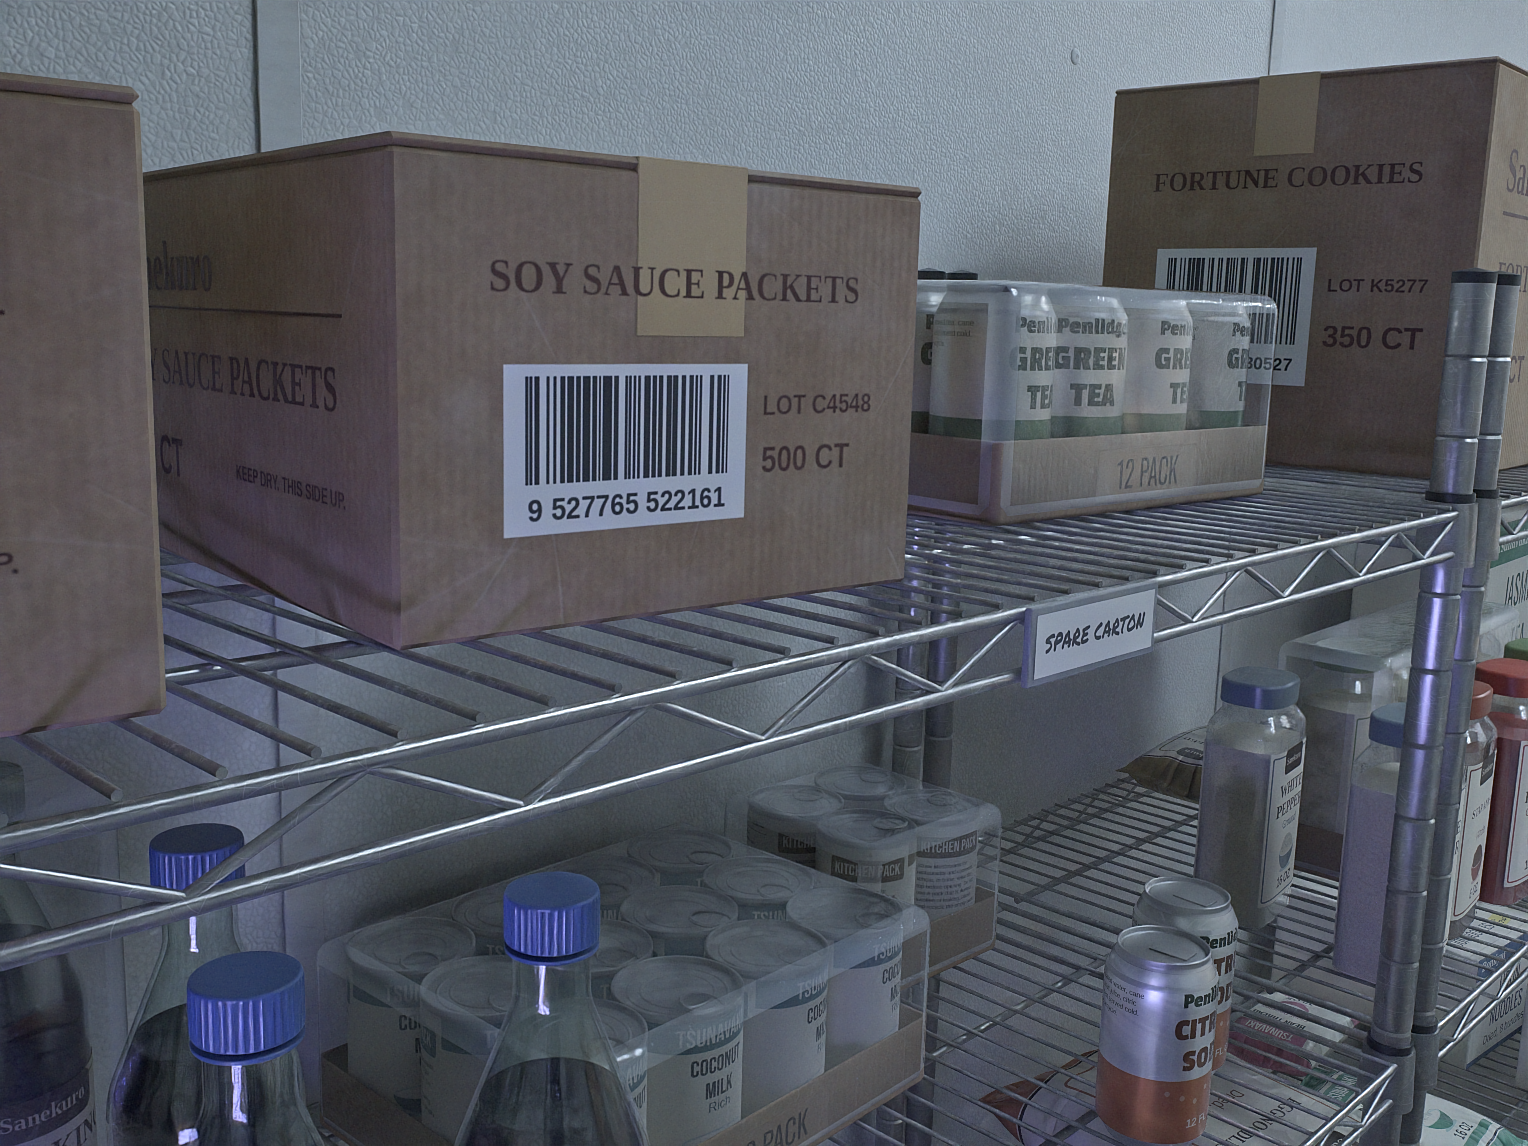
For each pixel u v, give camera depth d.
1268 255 1.140
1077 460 0.801
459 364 0.459
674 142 1.030
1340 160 1.095
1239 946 1.924
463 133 0.906
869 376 0.574
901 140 1.206
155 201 0.596
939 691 0.545
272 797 0.876
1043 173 1.358
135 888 0.331
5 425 0.349
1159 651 1.651
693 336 0.516
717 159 1.062
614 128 0.990
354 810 0.918
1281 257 1.133
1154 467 0.852
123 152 0.357
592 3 0.963
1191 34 1.513
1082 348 0.809
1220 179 1.160
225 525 0.568
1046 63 1.337
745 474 0.541
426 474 0.457
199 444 0.582
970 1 1.245
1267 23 1.626
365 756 0.369
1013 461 0.764
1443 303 1.058
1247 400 1.165
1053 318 0.779
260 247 0.515
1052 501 0.792
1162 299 0.856
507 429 0.473
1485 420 0.949
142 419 0.369
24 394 0.351
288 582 0.523
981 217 1.299
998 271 1.329
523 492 0.480
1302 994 1.082
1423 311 1.068
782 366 0.544
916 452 0.797
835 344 0.560
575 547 0.497
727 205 0.516
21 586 0.357
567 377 0.484
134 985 0.830
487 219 0.458
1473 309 0.905
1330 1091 1.497
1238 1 1.573
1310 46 1.709
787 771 1.215
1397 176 1.069
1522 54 2.213
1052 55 1.342
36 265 0.349
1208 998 0.849
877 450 0.583
